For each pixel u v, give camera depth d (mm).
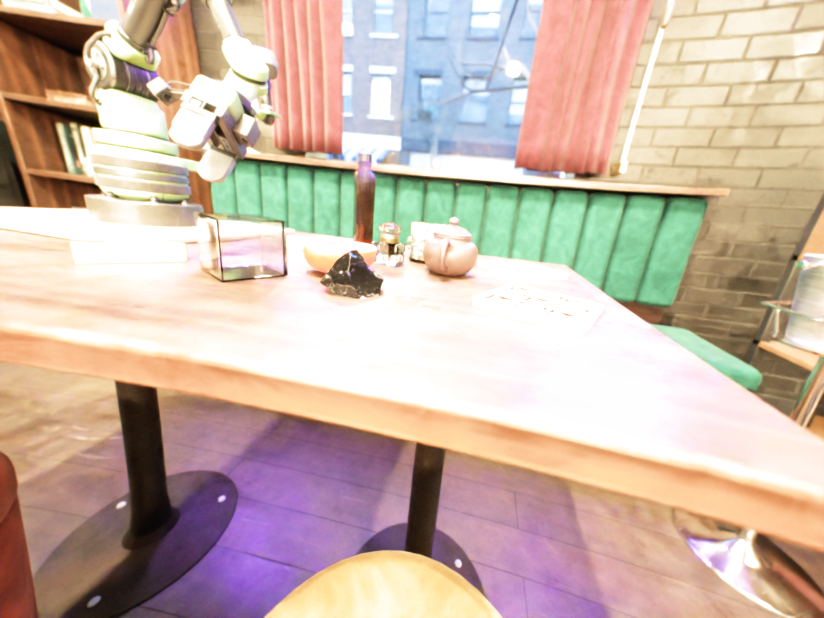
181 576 753
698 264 1517
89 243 402
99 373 242
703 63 1345
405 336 284
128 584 734
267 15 1544
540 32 1341
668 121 1407
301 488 968
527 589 782
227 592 729
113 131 629
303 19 1491
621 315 419
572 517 970
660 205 1394
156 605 709
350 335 275
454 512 939
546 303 406
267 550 807
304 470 1029
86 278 354
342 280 377
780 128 1353
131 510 792
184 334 249
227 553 798
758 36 1303
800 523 170
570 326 329
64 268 380
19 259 396
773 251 1455
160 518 815
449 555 823
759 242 1456
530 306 384
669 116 1402
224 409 1272
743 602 835
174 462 1029
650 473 179
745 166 1399
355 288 375
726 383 261
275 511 898
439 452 597
